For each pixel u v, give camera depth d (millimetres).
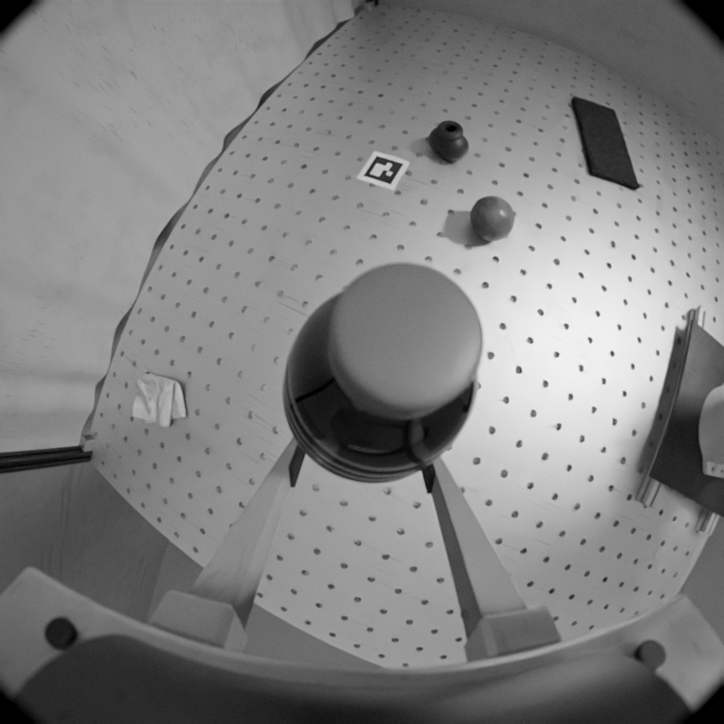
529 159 475
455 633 395
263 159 554
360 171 511
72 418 510
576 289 432
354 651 415
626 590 350
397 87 528
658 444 375
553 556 389
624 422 395
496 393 436
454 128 436
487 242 463
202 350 530
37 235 307
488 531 413
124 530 1036
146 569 1281
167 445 509
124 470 521
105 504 891
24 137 212
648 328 402
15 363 338
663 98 479
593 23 411
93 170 354
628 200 427
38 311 369
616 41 419
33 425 416
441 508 98
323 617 432
